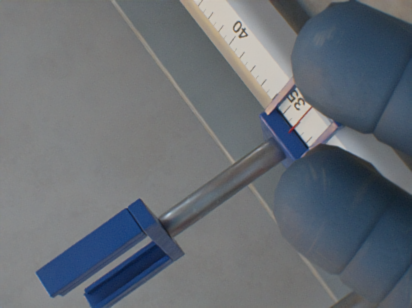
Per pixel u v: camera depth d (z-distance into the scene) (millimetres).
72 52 784
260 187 685
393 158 413
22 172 758
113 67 772
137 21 749
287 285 687
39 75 783
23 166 760
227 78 718
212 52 728
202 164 729
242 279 695
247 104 708
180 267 707
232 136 702
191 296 698
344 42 93
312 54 95
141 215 404
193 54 730
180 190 726
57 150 758
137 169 739
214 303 693
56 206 743
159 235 425
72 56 783
